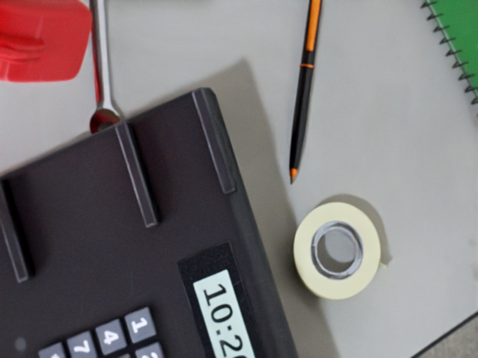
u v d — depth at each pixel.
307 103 0.906
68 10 0.688
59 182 0.861
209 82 0.915
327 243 0.905
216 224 0.835
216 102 0.847
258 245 0.835
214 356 0.833
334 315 0.900
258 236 0.838
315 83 0.916
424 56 0.919
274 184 0.909
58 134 0.910
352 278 0.883
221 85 0.915
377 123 0.914
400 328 0.900
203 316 0.835
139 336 0.842
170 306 0.841
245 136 0.912
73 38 0.697
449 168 0.911
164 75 0.915
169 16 0.920
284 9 0.921
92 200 0.855
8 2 0.659
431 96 0.916
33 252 0.864
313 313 0.900
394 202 0.908
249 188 0.908
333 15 0.921
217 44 0.918
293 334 0.898
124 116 0.912
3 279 0.869
